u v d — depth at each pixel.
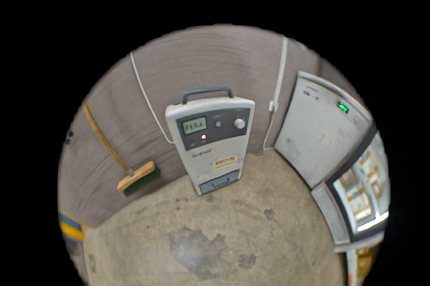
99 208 0.323
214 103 0.190
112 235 0.395
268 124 0.590
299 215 0.528
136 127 0.242
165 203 0.572
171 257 0.412
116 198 0.423
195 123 0.218
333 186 0.349
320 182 0.492
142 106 0.185
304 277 0.302
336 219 0.350
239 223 0.521
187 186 0.635
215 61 0.132
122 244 0.386
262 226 0.509
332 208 0.390
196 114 0.197
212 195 0.604
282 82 0.254
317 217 0.506
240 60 0.135
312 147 0.448
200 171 0.405
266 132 0.664
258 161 0.755
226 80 0.239
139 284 0.260
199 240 0.473
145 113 0.221
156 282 0.309
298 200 0.583
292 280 0.314
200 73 0.176
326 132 0.281
